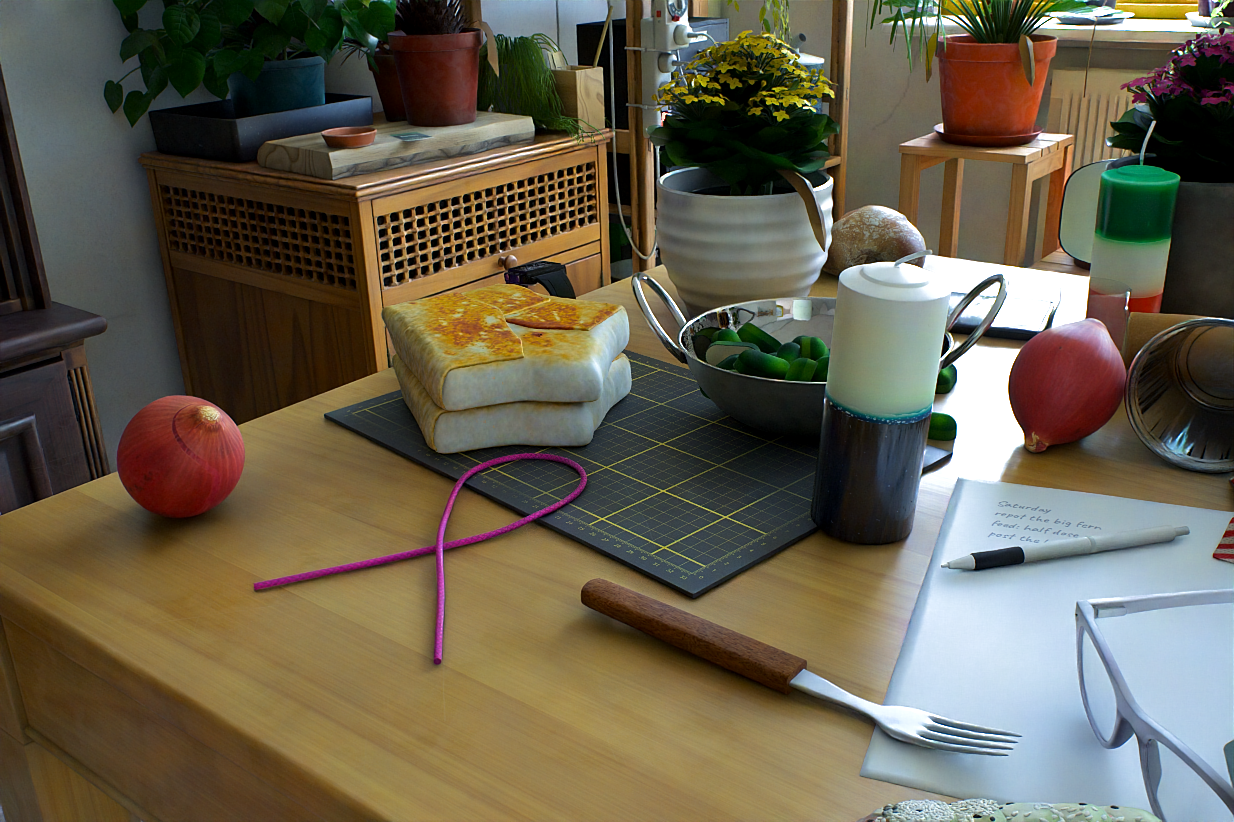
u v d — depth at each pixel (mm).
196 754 567
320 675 558
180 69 2035
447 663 563
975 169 3265
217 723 529
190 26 1952
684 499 708
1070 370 739
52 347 1649
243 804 552
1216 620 576
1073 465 743
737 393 752
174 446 669
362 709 532
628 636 580
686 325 833
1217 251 930
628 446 783
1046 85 3079
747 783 478
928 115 3300
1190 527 664
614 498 713
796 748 498
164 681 557
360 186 1860
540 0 2991
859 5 3324
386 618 602
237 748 523
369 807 473
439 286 2046
